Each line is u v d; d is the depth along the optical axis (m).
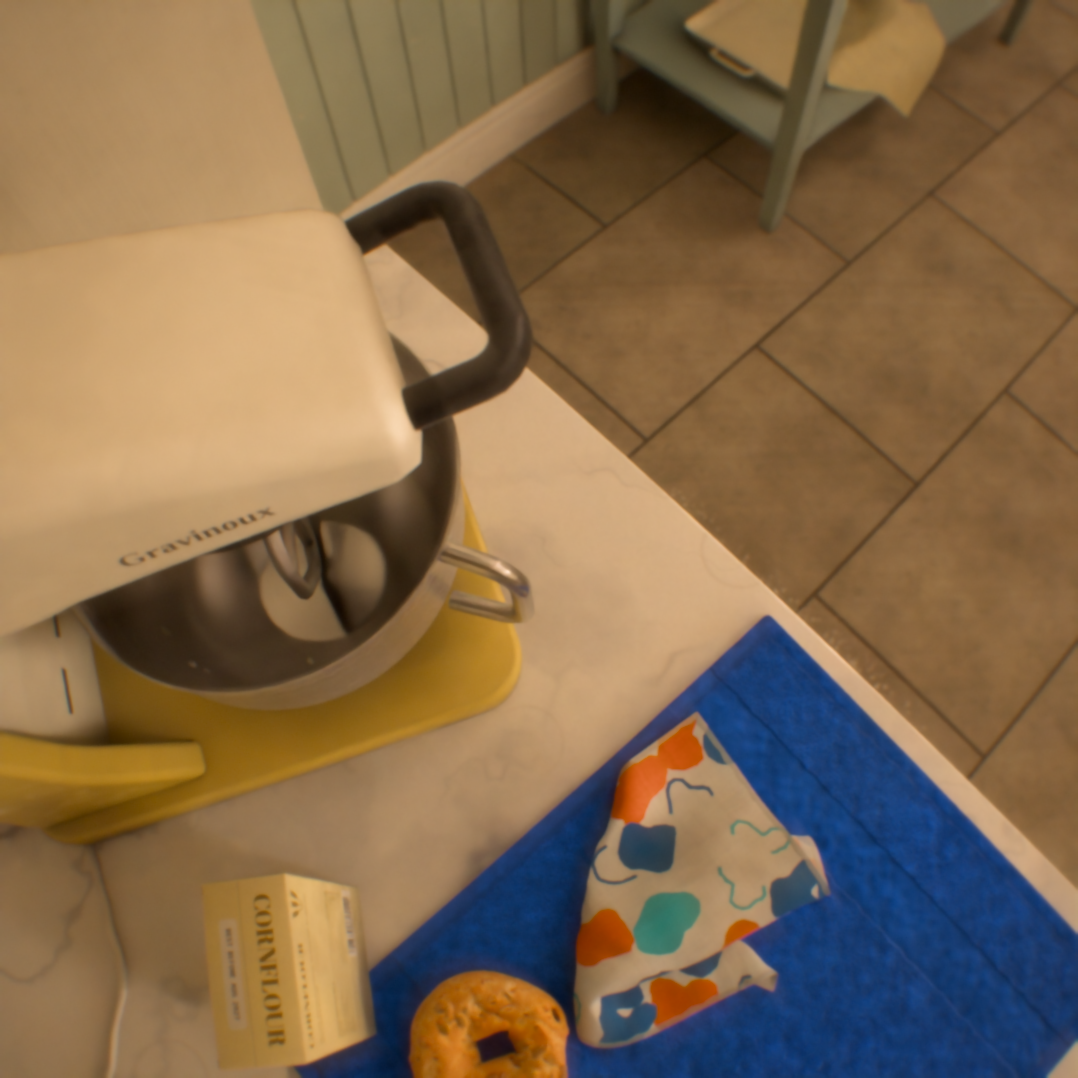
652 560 0.598
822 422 1.642
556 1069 0.477
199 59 0.458
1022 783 1.424
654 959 0.492
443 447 0.486
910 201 1.809
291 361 0.312
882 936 0.515
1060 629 1.505
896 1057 0.492
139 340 0.301
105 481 0.282
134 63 0.430
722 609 0.586
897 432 1.632
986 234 1.781
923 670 1.490
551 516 0.610
